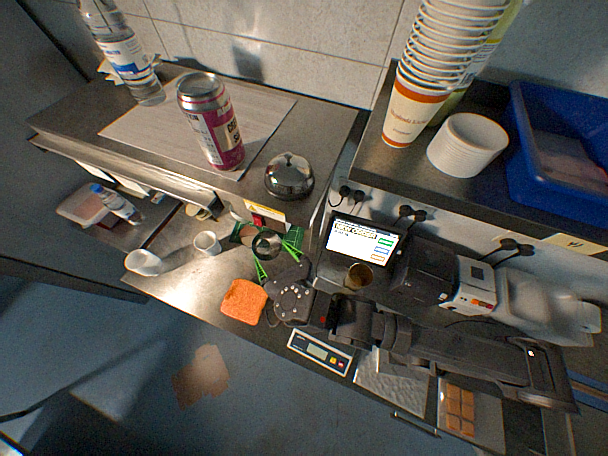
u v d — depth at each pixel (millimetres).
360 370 633
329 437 1206
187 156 366
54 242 828
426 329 296
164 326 1465
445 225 721
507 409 595
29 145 677
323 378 1347
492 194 284
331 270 787
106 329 1442
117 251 1095
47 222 787
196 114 251
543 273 734
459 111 382
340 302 343
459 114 291
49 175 748
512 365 272
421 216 674
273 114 435
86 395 1260
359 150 319
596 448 508
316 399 1292
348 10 365
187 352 1392
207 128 268
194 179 344
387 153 318
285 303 309
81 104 437
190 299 719
